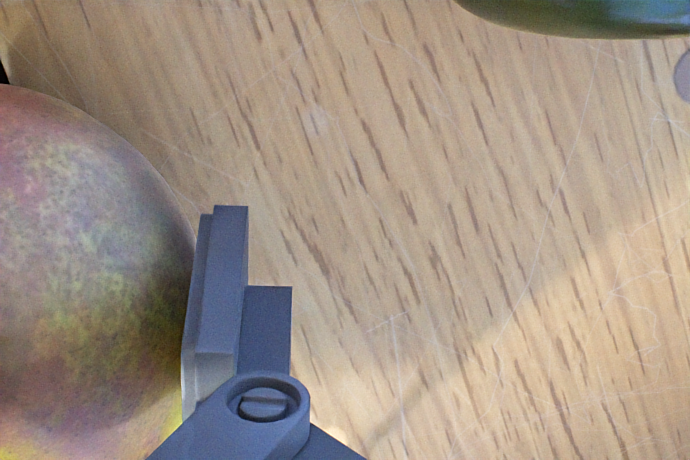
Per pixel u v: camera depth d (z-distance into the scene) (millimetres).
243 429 177
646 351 297
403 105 272
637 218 288
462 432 294
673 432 304
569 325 292
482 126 276
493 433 296
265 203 273
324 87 268
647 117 282
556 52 275
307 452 182
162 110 264
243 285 211
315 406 287
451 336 288
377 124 272
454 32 270
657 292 294
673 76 281
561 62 276
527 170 281
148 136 265
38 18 255
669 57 280
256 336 203
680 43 279
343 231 277
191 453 172
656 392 301
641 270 292
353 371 286
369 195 276
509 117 277
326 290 280
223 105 266
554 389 296
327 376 285
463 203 280
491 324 289
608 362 296
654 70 280
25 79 257
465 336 288
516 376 293
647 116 282
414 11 267
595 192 285
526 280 287
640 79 280
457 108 274
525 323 290
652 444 304
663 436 304
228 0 260
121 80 261
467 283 285
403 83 271
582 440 300
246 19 262
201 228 214
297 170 272
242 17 262
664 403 302
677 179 287
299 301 280
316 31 265
